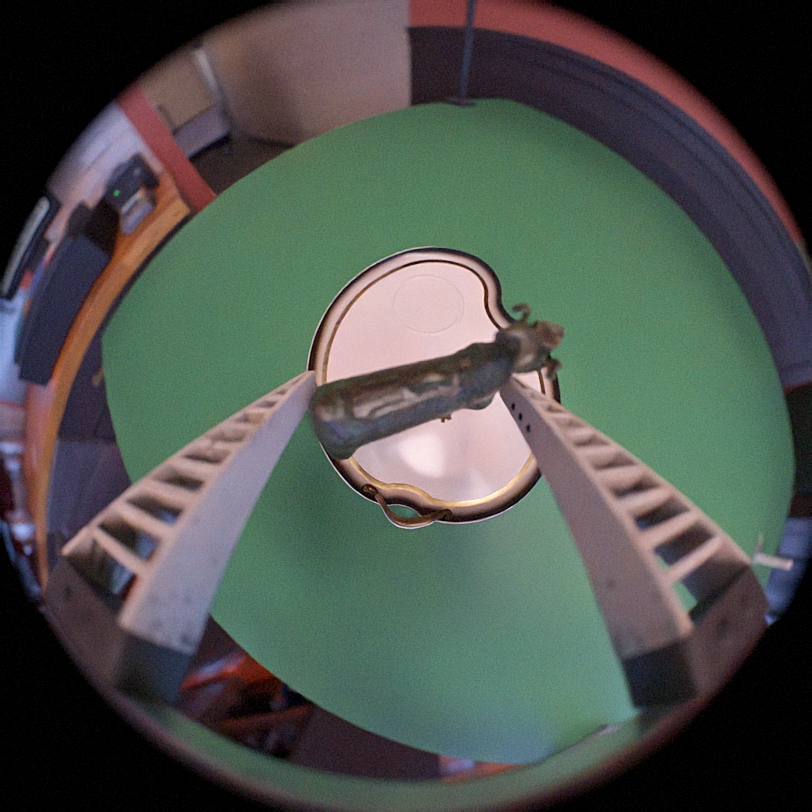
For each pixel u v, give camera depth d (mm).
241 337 178
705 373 172
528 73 248
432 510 147
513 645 132
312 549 150
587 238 199
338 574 147
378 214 200
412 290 175
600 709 93
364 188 209
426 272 178
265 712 569
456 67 339
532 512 153
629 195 233
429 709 117
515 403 84
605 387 169
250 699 584
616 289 187
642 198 237
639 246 204
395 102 650
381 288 175
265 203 212
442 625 139
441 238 193
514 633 135
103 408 326
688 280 200
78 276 138
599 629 129
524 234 196
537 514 153
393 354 166
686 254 213
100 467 345
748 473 143
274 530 152
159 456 160
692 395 167
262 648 130
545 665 125
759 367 178
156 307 190
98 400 293
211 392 170
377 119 261
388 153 227
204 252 201
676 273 200
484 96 435
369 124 256
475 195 207
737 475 146
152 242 226
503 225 197
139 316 190
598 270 190
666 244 212
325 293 183
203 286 191
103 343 187
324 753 221
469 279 177
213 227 210
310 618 139
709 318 189
